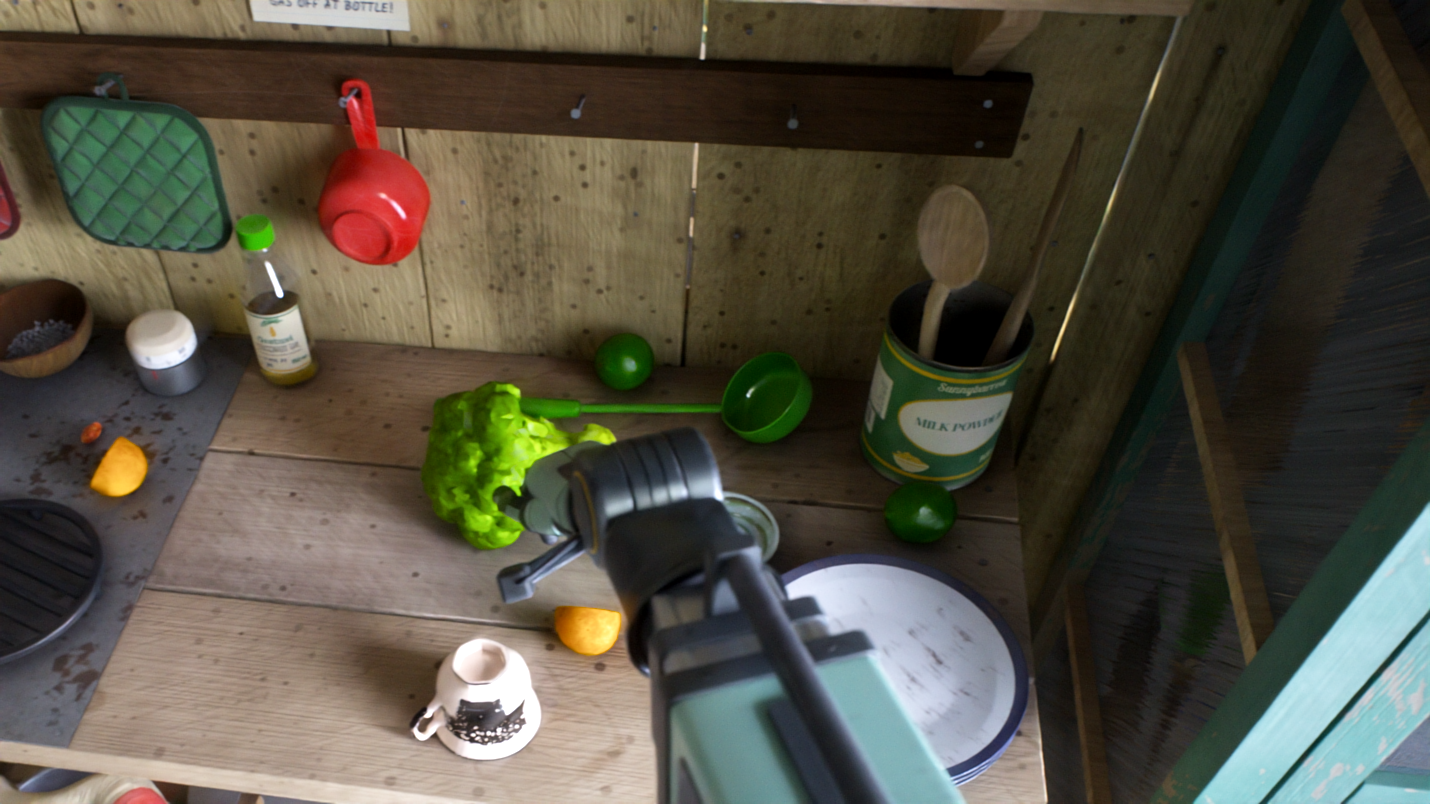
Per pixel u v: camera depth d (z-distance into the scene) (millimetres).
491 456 970
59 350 1172
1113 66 908
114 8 1004
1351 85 795
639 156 1031
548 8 944
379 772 929
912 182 1008
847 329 1136
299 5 970
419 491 1110
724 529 593
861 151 994
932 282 1038
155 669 999
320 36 994
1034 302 1080
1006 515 1059
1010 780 900
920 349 987
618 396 1174
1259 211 901
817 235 1063
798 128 963
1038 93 933
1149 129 941
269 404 1191
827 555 1041
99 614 1035
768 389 1138
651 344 1188
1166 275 1037
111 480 1084
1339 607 698
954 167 992
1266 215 902
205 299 1238
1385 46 727
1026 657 967
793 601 542
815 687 459
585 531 653
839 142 967
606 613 952
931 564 1030
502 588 686
